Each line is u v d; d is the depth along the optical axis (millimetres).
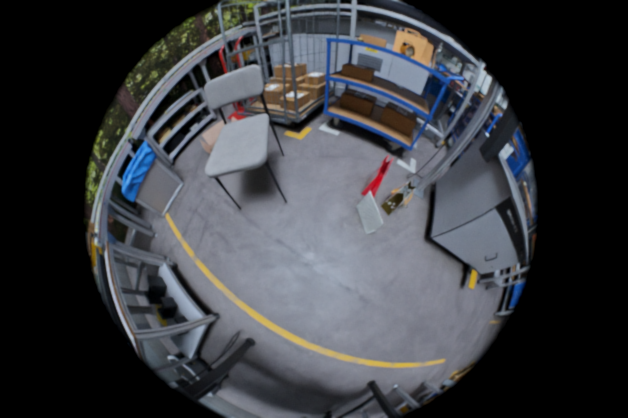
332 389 403
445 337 448
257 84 490
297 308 714
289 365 532
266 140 593
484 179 321
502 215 198
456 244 585
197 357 429
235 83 454
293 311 706
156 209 832
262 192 1010
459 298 590
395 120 945
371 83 756
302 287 766
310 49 1009
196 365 306
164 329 200
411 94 762
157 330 155
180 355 292
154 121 823
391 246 840
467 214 437
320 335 638
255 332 637
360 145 1182
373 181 808
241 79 445
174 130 998
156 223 923
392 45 550
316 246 860
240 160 536
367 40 444
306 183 1030
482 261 459
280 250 853
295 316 693
